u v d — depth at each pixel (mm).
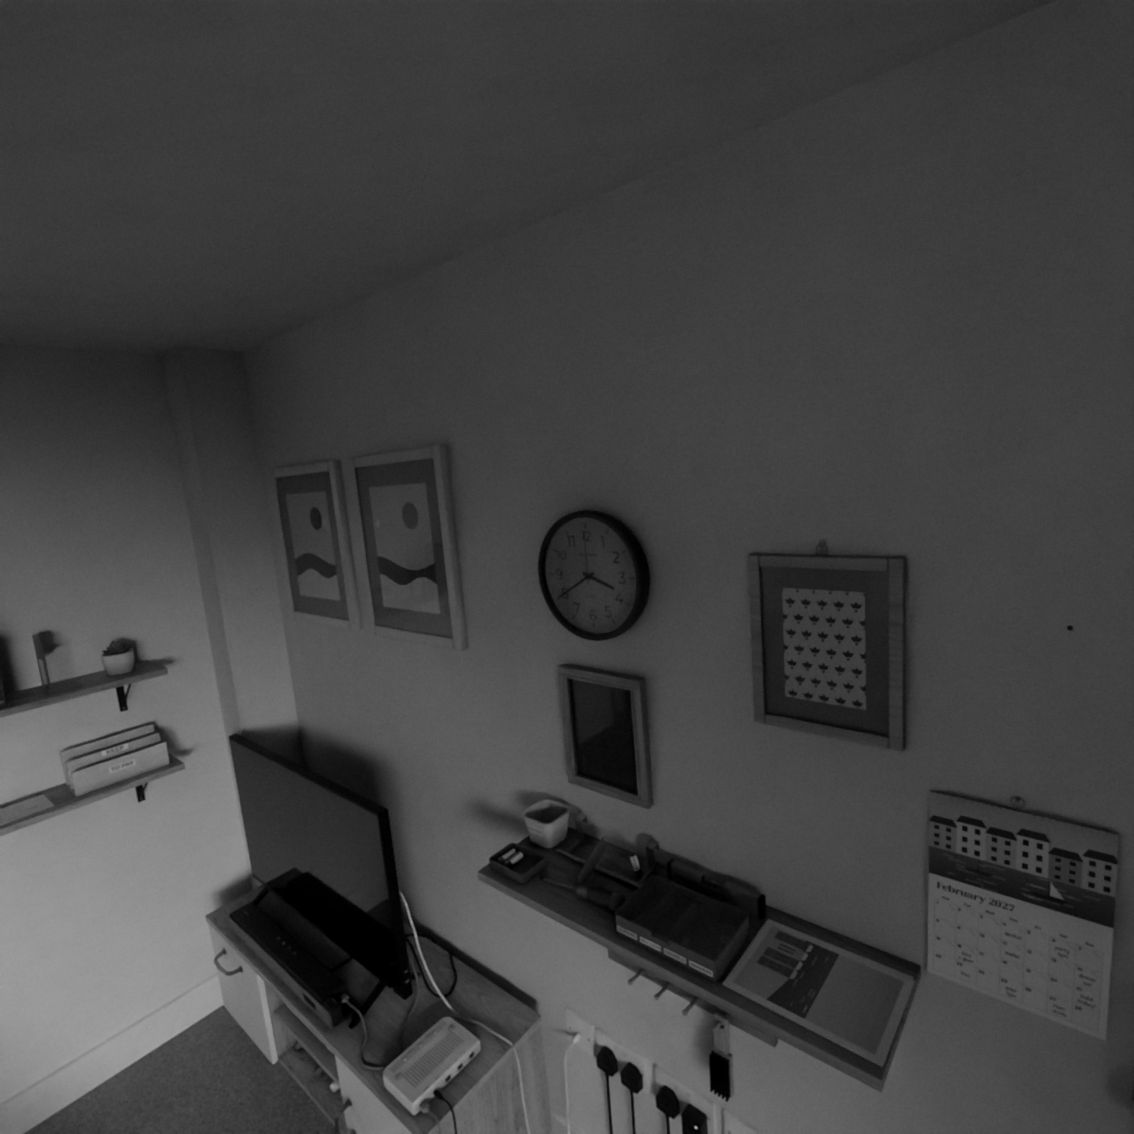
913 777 964
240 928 1931
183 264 1319
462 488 1531
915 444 890
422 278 1501
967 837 922
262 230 1184
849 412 939
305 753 2349
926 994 1005
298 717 2337
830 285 927
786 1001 953
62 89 738
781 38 754
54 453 1892
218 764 2284
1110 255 727
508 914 1694
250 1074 2015
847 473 955
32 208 1020
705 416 1090
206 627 2238
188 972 2225
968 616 882
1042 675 837
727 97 871
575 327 1236
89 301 1500
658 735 1269
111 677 1910
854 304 911
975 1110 983
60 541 1911
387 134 896
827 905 1091
